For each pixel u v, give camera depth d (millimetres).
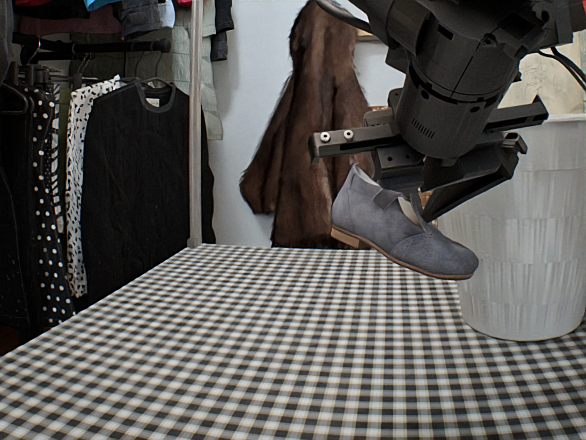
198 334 558
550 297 494
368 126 316
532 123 326
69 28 1278
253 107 1794
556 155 486
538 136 490
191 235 995
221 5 1597
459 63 228
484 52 218
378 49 1762
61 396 375
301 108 1583
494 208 516
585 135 486
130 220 1014
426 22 234
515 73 473
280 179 1568
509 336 511
